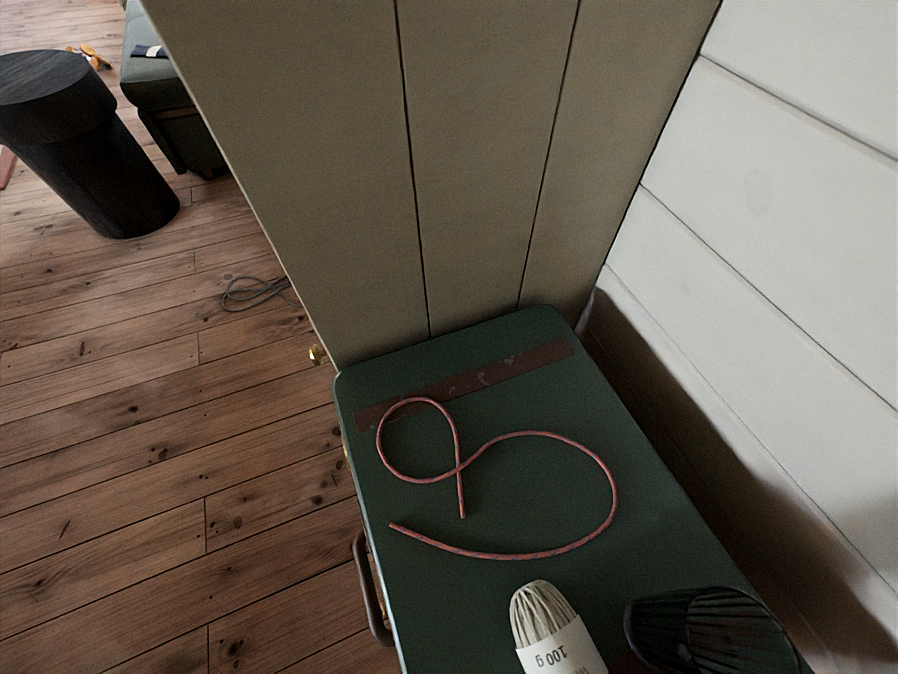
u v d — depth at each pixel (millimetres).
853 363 345
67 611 927
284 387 1240
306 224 367
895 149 281
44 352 1320
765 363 419
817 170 324
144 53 1563
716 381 487
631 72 370
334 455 1119
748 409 457
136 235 1621
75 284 1488
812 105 315
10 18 2886
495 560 415
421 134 340
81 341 1344
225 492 1065
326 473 1091
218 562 974
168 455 1123
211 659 873
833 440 381
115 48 2634
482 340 569
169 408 1203
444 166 374
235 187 1815
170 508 1044
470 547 422
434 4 271
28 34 2736
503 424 498
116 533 1014
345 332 515
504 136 372
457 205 417
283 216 352
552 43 321
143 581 955
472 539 426
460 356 555
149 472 1097
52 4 3038
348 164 337
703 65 382
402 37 279
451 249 467
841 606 435
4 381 1261
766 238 377
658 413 615
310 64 271
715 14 360
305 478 1084
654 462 470
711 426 520
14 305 1432
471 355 555
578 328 765
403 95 310
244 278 1499
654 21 340
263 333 1356
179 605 927
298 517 1033
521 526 433
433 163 367
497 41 304
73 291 1468
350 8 256
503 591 399
